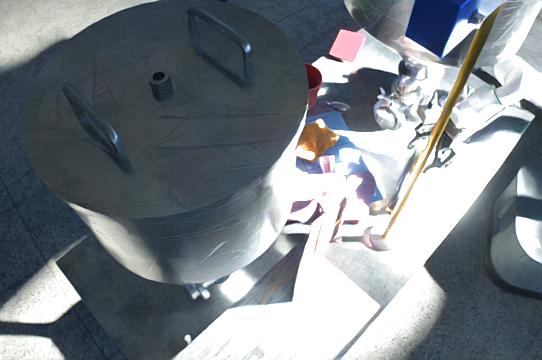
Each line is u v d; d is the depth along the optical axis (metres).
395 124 1.134
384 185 1.100
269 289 0.955
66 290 1.664
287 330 0.908
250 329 0.908
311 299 0.944
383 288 0.959
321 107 1.230
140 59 0.501
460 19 0.327
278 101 0.467
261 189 0.461
